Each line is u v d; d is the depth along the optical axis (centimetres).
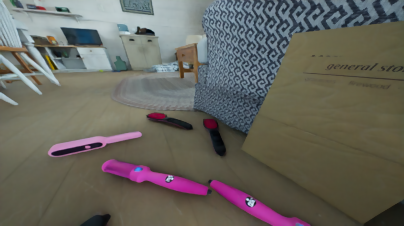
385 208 23.5
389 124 22.2
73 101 98.0
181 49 162.7
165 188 33.2
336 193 28.4
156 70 283.5
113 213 27.9
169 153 45.3
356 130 25.1
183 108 83.1
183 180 31.0
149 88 136.8
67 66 297.1
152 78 200.3
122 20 290.4
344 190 27.4
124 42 277.2
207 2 328.2
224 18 42.9
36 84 158.0
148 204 29.6
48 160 42.1
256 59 41.2
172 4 306.0
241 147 46.8
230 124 60.7
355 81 24.5
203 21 50.2
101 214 27.7
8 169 38.7
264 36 36.2
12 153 45.1
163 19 315.3
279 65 36.5
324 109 28.4
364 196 25.3
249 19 37.1
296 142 33.0
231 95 55.2
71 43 265.6
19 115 74.3
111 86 148.3
